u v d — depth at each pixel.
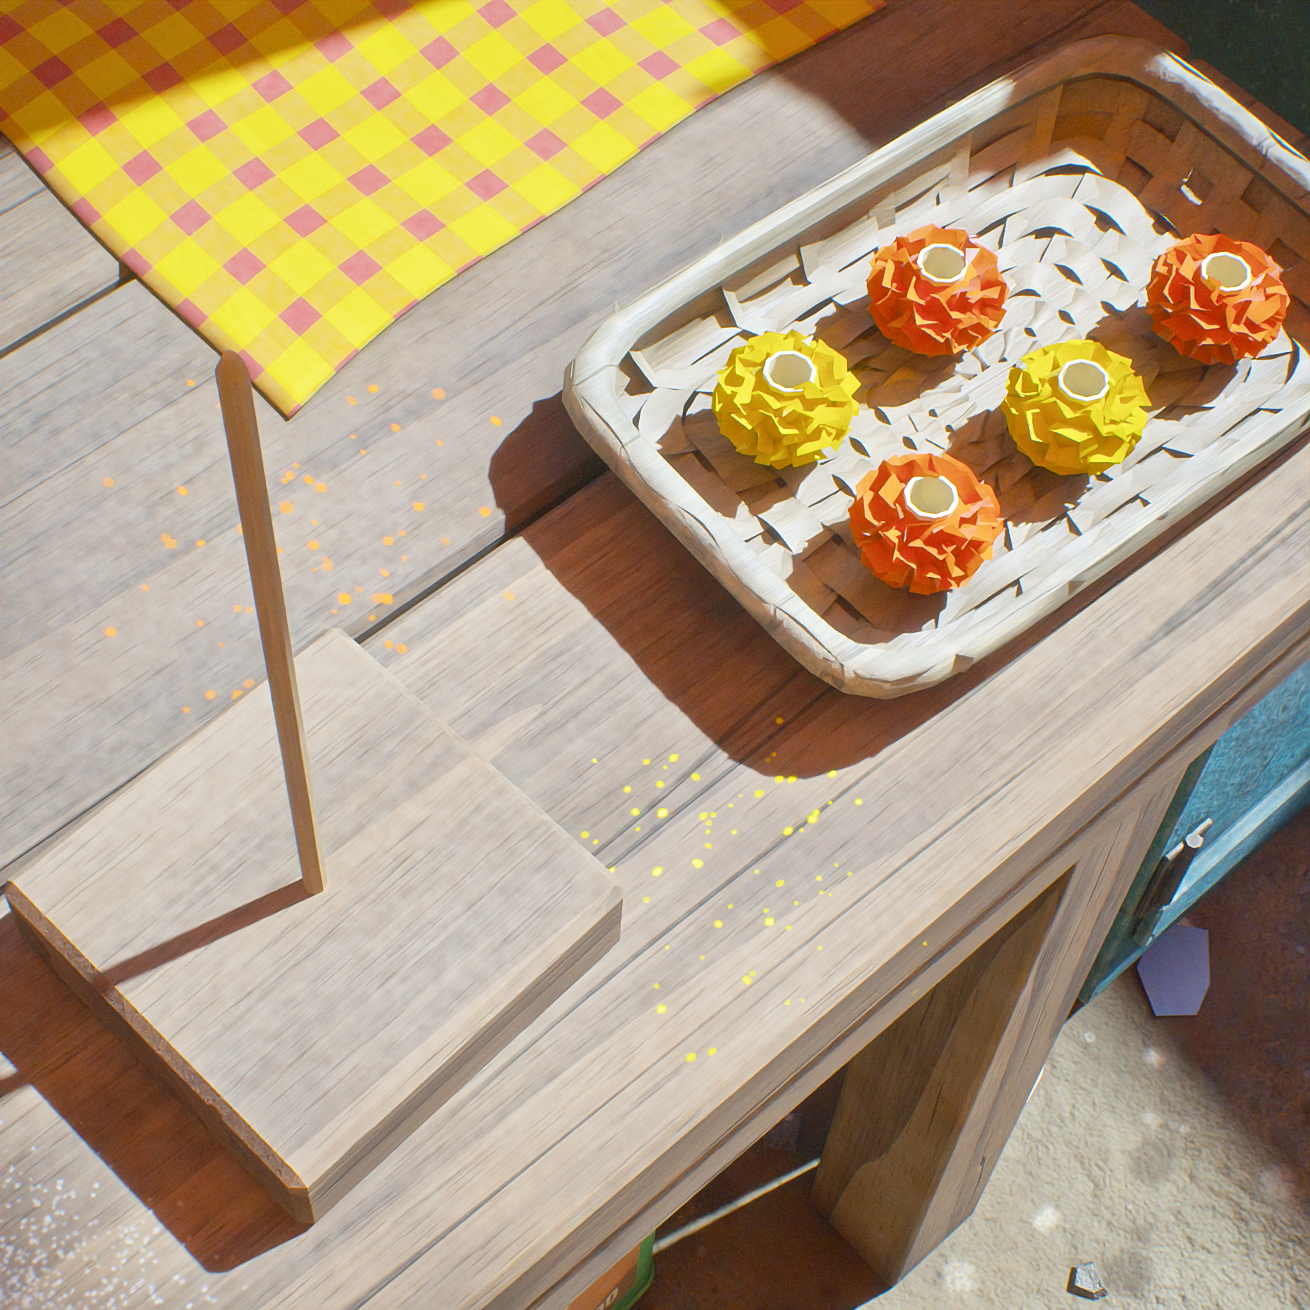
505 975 0.568
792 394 0.662
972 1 0.793
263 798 0.590
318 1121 0.547
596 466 0.689
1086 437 0.663
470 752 0.601
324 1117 0.548
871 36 0.782
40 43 0.762
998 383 0.704
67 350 0.700
